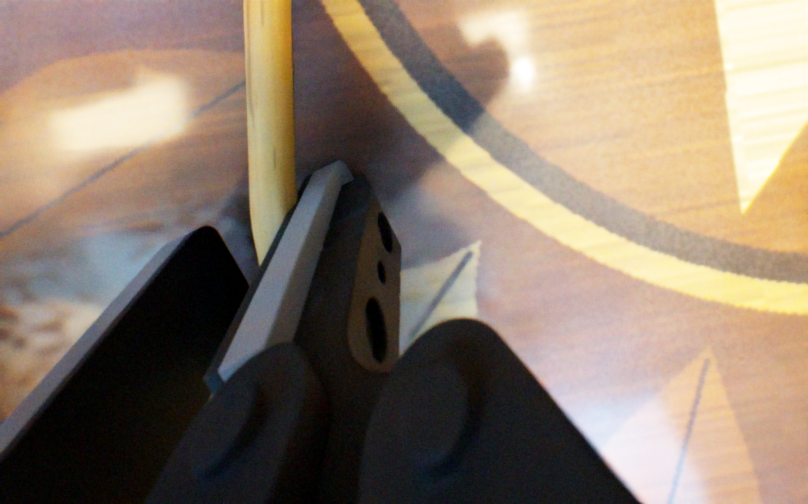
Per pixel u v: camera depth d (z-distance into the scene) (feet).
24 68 0.237
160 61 0.238
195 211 0.241
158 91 0.239
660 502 0.253
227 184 0.241
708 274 0.249
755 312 0.251
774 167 0.248
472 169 0.244
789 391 0.253
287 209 0.182
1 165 0.238
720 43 0.245
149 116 0.239
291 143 0.189
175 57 0.238
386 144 0.243
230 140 0.241
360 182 0.205
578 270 0.247
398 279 0.178
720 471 0.253
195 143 0.240
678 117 0.246
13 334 0.241
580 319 0.248
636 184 0.247
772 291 0.251
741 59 0.246
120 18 0.237
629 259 0.248
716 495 0.253
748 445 0.253
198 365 0.177
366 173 0.243
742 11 0.245
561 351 0.249
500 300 0.247
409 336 0.246
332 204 0.190
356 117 0.242
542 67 0.243
